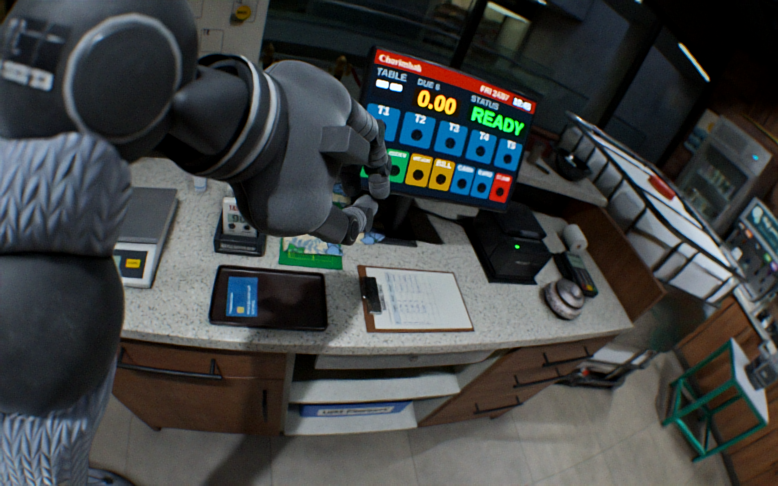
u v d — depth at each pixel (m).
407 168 0.568
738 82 2.009
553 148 1.822
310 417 1.155
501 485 1.236
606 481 1.323
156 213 0.547
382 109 0.514
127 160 0.081
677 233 0.924
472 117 0.559
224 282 0.558
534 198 1.160
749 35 1.471
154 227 0.524
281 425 1.032
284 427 1.057
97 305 0.083
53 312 0.064
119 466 0.803
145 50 0.059
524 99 0.569
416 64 0.495
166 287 0.510
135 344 0.498
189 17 0.075
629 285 0.905
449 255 0.818
